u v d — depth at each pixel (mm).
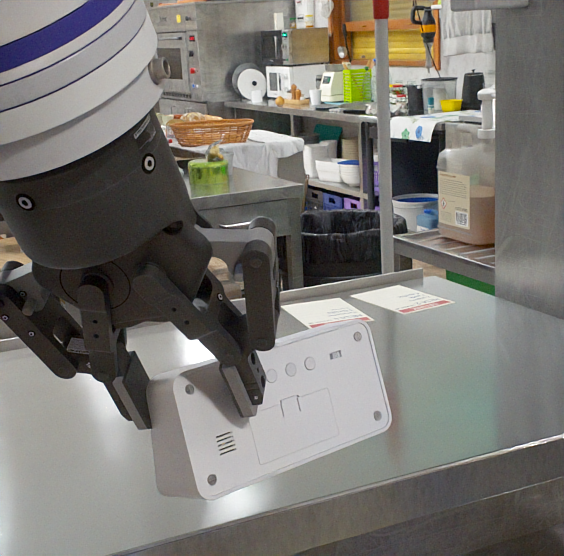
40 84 347
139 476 749
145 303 452
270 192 3305
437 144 6538
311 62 7922
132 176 395
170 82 8913
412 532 904
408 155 6460
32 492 734
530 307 1124
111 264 439
